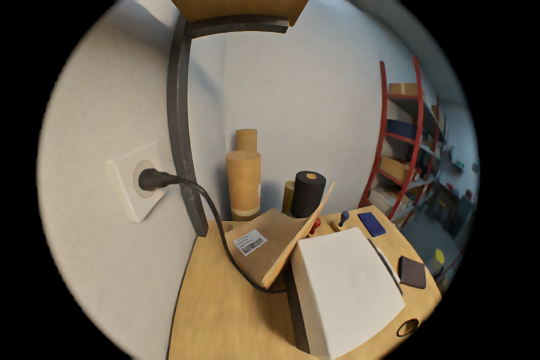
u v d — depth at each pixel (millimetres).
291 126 777
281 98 701
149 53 91
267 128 777
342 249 130
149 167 134
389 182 1045
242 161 350
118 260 65
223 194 742
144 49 76
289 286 161
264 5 83
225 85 650
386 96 599
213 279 196
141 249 114
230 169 372
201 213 288
